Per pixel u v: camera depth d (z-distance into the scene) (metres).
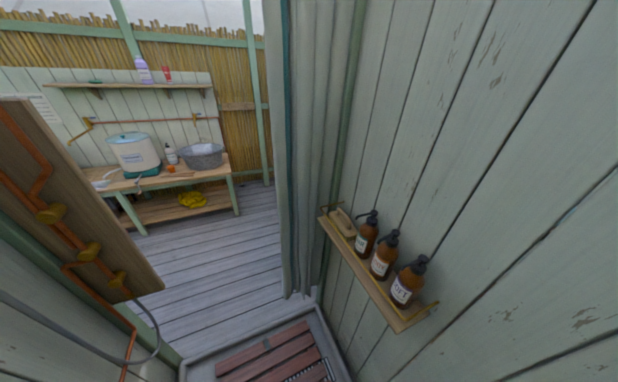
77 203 0.517
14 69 1.448
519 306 0.343
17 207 0.472
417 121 0.449
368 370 0.965
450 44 0.358
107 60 1.642
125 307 0.811
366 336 0.910
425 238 0.495
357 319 0.962
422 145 0.450
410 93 0.451
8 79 1.462
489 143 0.334
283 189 0.750
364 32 0.541
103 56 1.624
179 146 2.155
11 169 0.433
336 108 0.645
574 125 0.250
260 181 3.055
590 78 0.232
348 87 0.626
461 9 0.332
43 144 0.432
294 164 0.722
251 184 2.969
